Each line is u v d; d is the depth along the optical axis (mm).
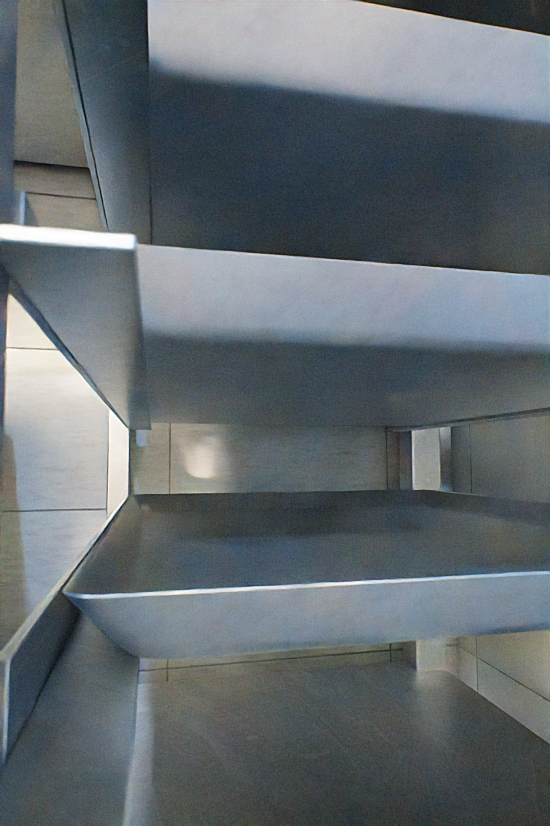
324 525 459
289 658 735
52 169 719
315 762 483
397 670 692
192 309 180
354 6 201
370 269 184
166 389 311
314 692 628
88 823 94
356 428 780
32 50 504
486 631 188
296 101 218
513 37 215
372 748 506
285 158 259
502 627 188
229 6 195
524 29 312
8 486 678
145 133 234
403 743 514
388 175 275
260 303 183
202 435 734
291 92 214
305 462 761
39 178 714
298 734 532
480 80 221
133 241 97
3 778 107
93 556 216
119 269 107
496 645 697
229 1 194
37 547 680
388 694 622
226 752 500
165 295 176
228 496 611
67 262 103
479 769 471
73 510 692
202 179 278
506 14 302
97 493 700
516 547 341
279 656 733
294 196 297
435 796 433
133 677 157
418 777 459
